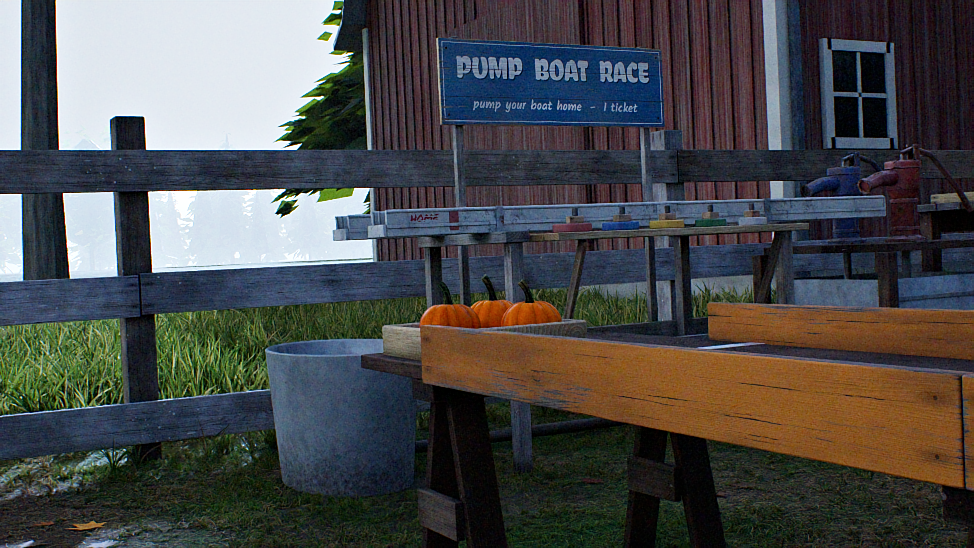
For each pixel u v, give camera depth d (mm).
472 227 3384
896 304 4008
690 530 2231
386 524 2804
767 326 2161
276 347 3566
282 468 3376
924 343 1834
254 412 3991
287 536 2704
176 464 3715
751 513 2767
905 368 1063
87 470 3714
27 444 3641
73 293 3709
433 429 2122
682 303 4331
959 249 5688
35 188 3656
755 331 2192
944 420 1019
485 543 2016
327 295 4121
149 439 3821
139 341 3831
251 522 2876
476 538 2011
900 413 1064
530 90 4088
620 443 3824
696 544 2216
